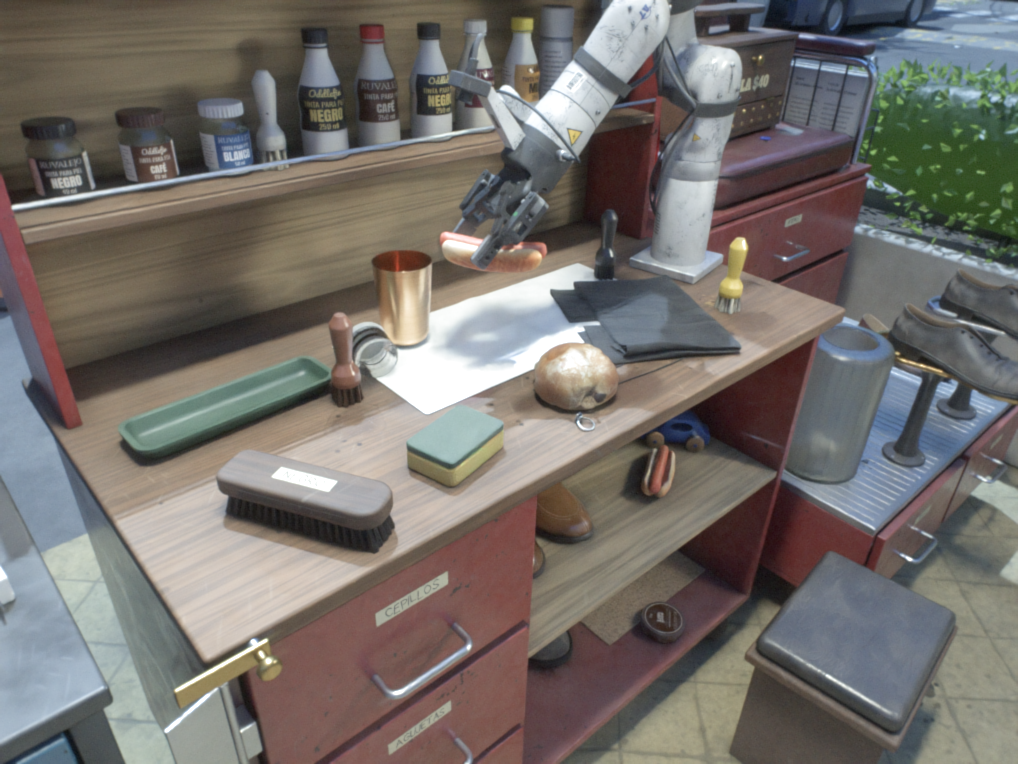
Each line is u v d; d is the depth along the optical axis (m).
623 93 0.887
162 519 0.717
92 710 0.537
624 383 0.958
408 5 1.056
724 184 1.517
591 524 1.168
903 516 1.435
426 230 1.239
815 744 1.202
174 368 0.955
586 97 0.862
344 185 1.104
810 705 1.179
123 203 0.806
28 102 0.808
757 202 1.612
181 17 0.872
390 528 0.711
